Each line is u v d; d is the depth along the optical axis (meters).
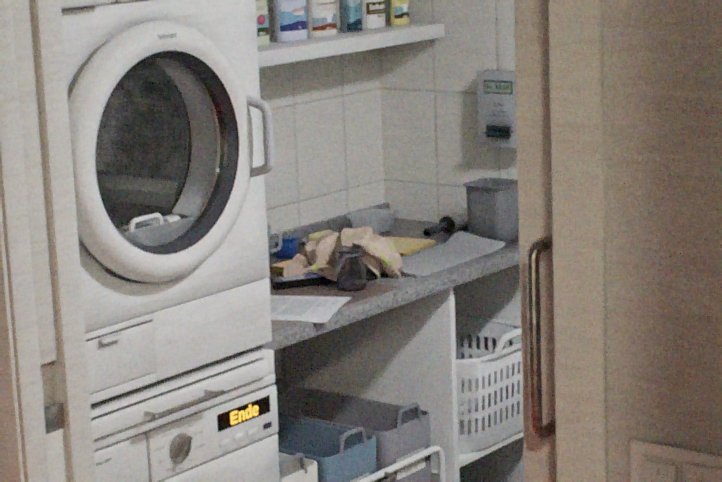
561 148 2.070
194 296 3.305
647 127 2.006
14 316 2.770
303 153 4.493
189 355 3.313
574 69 2.039
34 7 2.751
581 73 2.034
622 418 2.101
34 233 2.801
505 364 4.305
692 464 2.043
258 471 3.502
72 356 2.875
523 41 2.149
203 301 3.329
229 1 3.303
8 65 2.710
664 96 1.986
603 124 2.038
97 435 3.120
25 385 2.801
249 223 3.409
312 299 3.865
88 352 3.101
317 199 4.556
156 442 3.256
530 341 2.161
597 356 2.093
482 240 4.326
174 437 3.293
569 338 2.113
